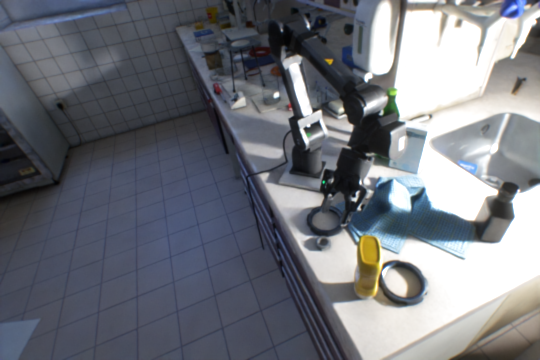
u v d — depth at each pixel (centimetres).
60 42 253.7
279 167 96.5
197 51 208.7
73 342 149.3
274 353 135.1
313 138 81.3
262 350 136.6
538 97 111.6
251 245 183.4
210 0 277.9
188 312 154.6
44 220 222.9
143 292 166.6
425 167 88.5
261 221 145.8
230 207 211.2
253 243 184.4
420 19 86.0
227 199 218.0
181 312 155.1
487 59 106.3
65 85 273.0
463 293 58.7
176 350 140.8
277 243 121.1
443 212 72.2
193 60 195.6
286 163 97.7
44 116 266.0
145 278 173.6
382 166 91.1
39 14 276.0
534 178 100.2
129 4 256.6
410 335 53.9
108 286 172.2
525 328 131.4
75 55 262.9
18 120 223.9
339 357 75.1
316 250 70.3
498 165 107.5
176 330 148.1
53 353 146.2
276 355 134.4
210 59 173.2
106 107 296.9
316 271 66.0
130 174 256.4
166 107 319.6
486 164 108.6
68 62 263.9
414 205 76.0
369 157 63.9
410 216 73.6
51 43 251.8
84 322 156.9
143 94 303.1
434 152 93.5
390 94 80.4
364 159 62.7
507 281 59.5
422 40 90.5
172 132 305.7
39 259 193.9
